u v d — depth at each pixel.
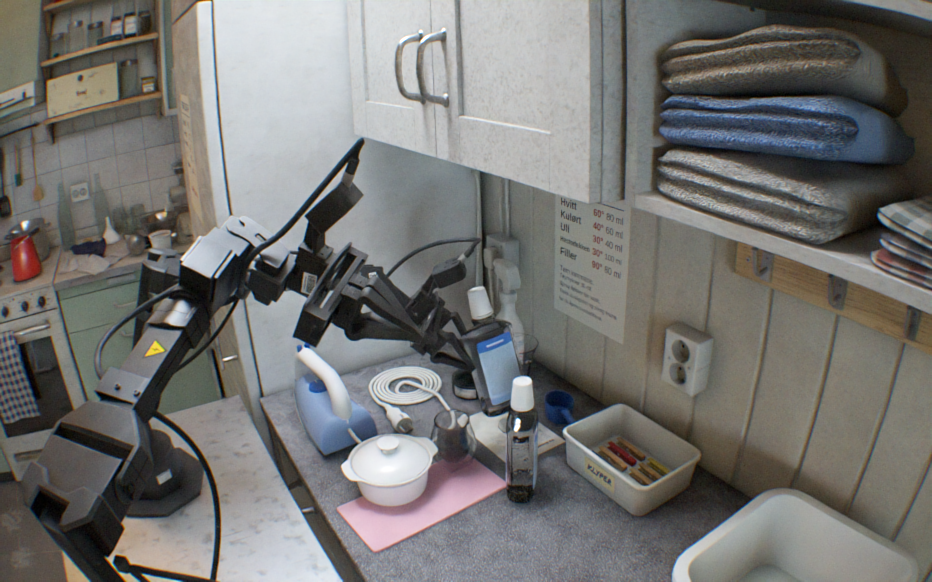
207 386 2.495
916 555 0.608
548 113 0.725
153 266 0.848
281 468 1.384
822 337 0.780
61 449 0.382
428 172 1.382
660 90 0.654
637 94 0.638
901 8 0.355
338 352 1.385
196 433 1.166
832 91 0.505
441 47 0.886
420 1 0.910
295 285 0.617
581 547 0.877
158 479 0.945
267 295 0.605
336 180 1.274
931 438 0.610
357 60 1.163
